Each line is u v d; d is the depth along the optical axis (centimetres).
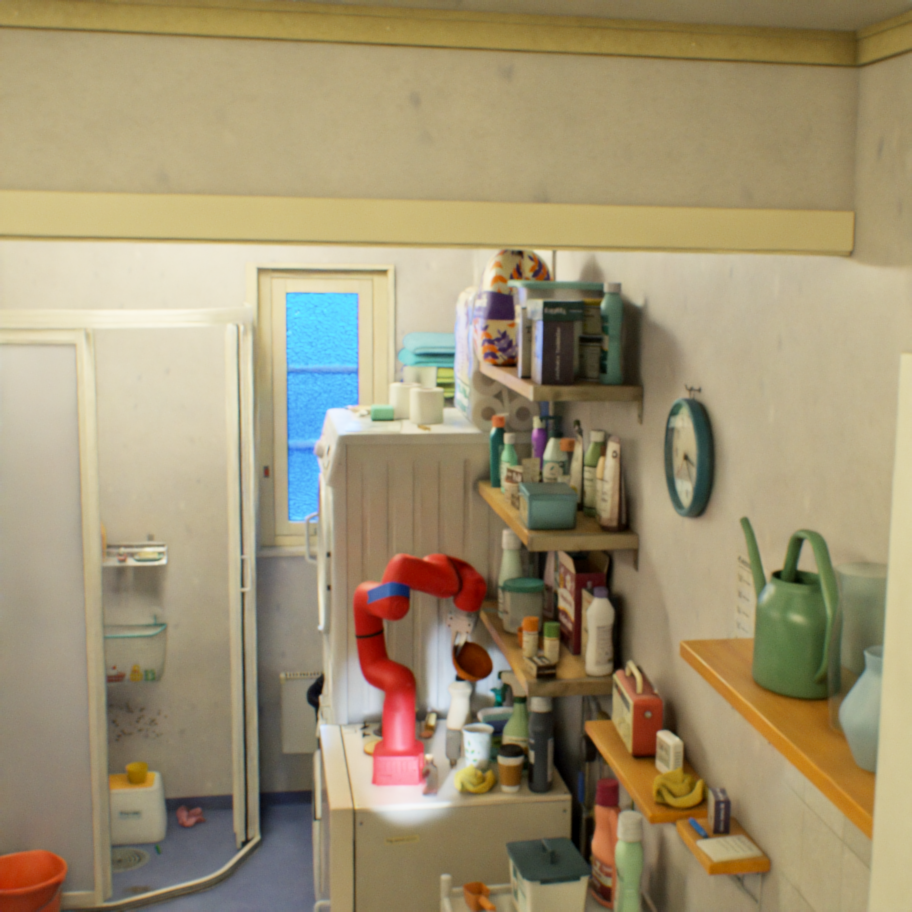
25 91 174.4
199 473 531.3
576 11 180.7
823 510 210.1
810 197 196.6
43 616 444.9
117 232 178.1
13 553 440.0
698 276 268.5
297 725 545.9
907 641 109.9
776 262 227.8
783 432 225.8
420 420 399.5
